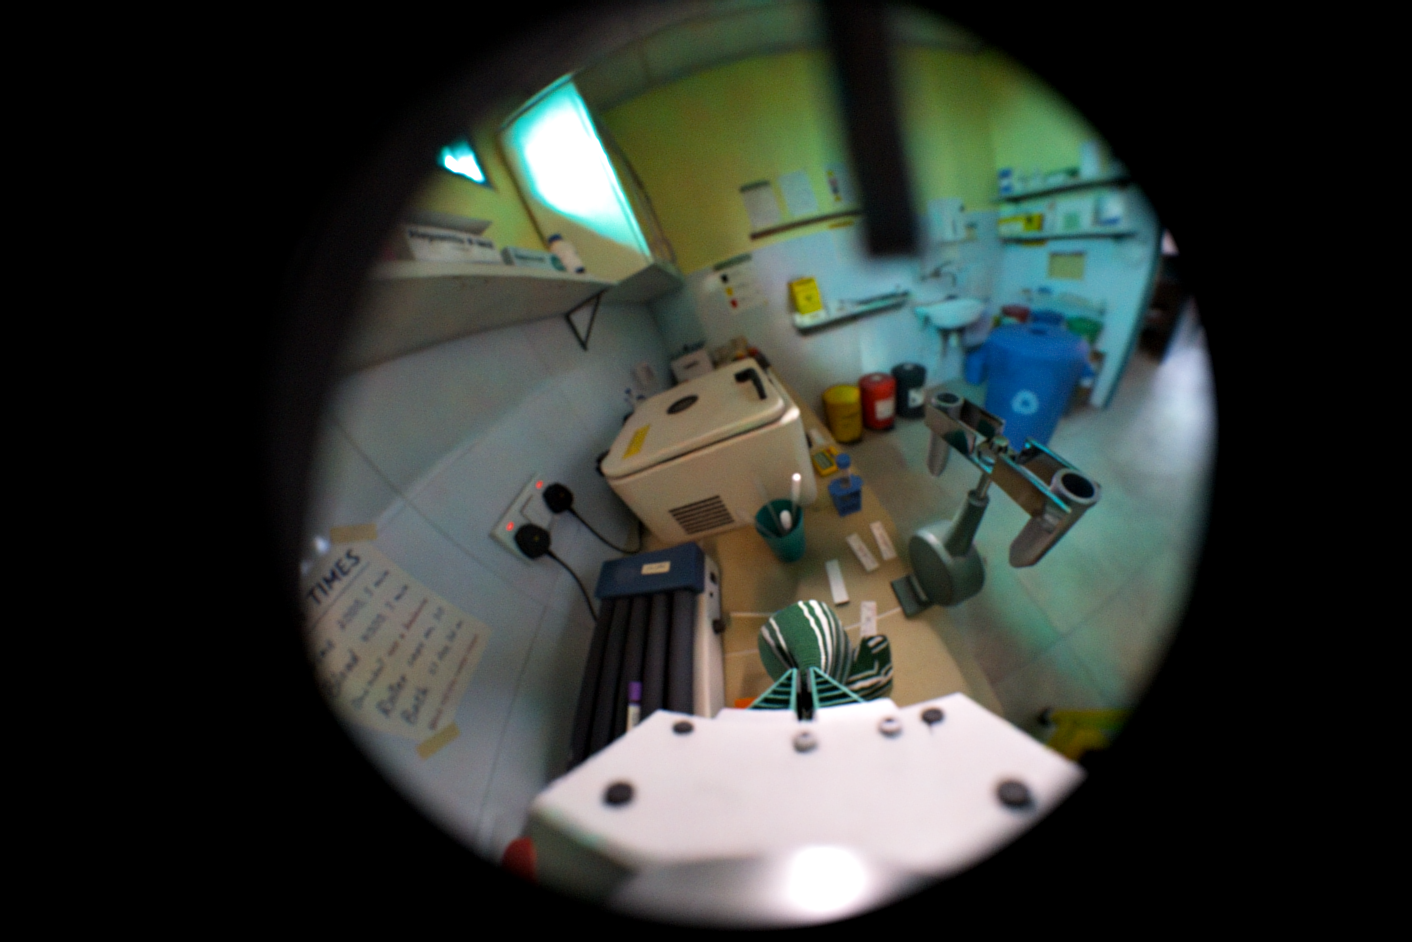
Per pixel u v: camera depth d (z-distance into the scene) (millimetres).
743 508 432
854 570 323
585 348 642
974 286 1314
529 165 365
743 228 1229
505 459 320
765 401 363
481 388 298
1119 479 542
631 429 494
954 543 174
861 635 244
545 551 294
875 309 1538
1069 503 63
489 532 251
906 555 303
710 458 366
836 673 130
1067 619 407
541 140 329
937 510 1088
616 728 165
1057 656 354
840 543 369
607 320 837
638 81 577
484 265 177
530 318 419
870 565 314
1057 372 662
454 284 151
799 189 1082
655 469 372
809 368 1789
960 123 653
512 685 180
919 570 236
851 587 305
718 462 371
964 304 1341
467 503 235
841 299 1470
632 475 381
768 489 410
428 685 99
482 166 277
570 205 467
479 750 100
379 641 80
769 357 1726
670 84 638
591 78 461
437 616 144
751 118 806
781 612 169
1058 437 933
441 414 223
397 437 159
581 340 629
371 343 109
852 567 328
